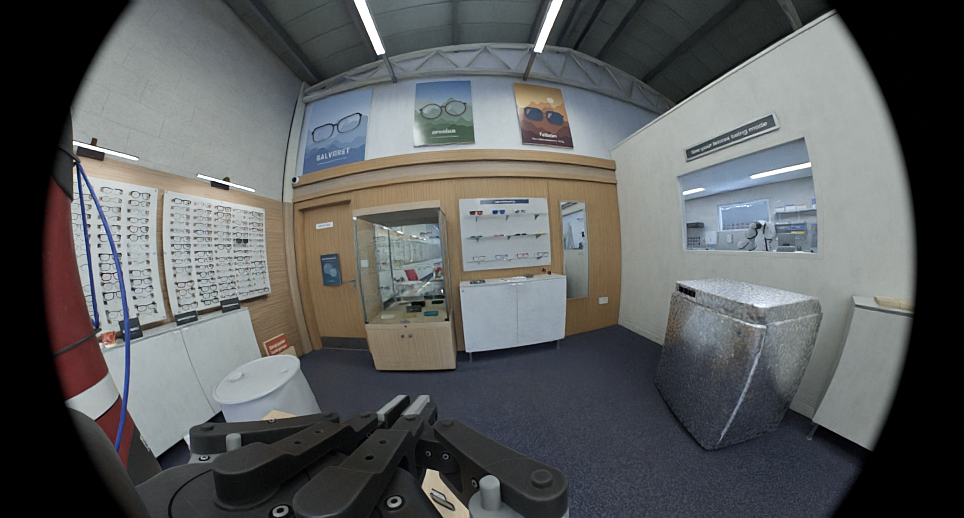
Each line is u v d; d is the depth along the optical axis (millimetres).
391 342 1627
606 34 1497
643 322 1871
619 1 941
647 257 1815
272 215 1523
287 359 711
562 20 1455
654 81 1964
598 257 2228
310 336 1971
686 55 1201
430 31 1521
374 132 1882
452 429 56
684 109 968
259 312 1294
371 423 58
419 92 1853
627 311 2164
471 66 1903
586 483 542
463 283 1928
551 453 771
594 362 1598
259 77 895
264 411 413
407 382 1541
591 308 2274
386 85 1827
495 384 1501
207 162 684
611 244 2235
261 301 1339
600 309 2290
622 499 402
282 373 594
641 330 1886
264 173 1346
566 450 769
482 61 1907
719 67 1024
